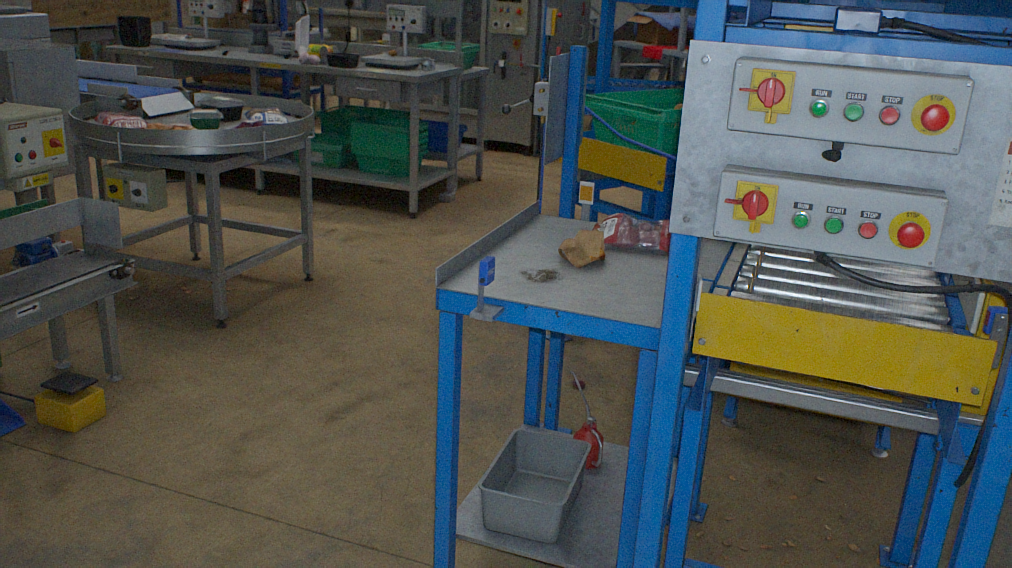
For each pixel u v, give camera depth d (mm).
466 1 7442
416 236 5047
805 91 1369
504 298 1802
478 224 5344
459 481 2681
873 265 2166
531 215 2373
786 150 1473
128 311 3794
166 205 3561
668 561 1959
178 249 4614
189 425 2911
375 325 3790
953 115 1305
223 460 2721
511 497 2041
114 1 7318
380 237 4993
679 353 1653
